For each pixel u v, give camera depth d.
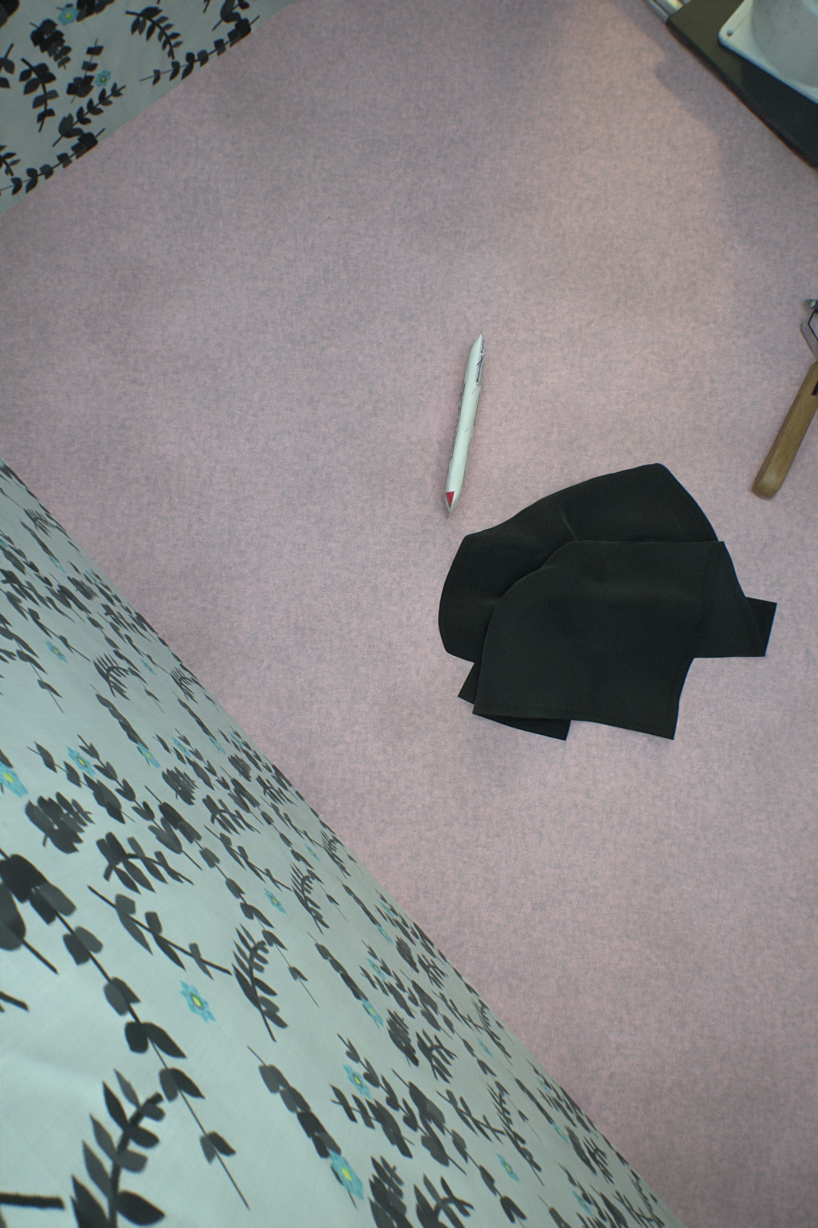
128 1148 0.210
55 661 0.457
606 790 0.748
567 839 0.744
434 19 0.827
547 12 0.826
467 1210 0.355
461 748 0.753
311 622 0.766
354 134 0.815
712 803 0.746
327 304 0.797
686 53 0.821
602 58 0.821
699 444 0.780
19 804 0.299
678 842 0.743
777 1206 0.711
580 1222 0.474
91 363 0.793
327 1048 0.363
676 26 0.795
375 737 0.755
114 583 0.771
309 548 0.773
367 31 0.826
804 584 0.766
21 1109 0.190
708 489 0.776
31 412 0.789
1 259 0.805
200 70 0.823
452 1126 0.419
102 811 0.355
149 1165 0.212
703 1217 0.711
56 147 0.787
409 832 0.746
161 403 0.789
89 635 0.559
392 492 0.778
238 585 0.770
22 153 0.768
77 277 0.802
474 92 0.818
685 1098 0.721
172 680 0.666
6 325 0.798
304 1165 0.274
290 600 0.768
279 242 0.804
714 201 0.805
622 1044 0.726
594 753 0.752
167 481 0.781
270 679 0.761
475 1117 0.461
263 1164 0.254
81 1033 0.229
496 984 0.732
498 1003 0.730
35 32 0.682
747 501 0.774
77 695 0.444
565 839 0.744
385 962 0.552
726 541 0.771
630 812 0.746
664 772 0.750
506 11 0.827
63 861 0.294
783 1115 0.719
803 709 0.754
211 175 0.812
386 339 0.793
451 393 0.787
